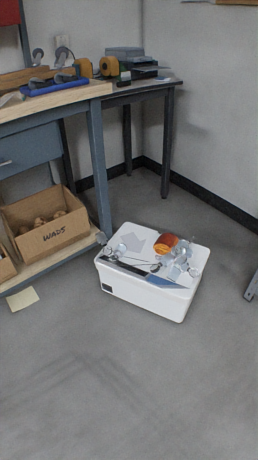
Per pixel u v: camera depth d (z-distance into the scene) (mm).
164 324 1098
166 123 1431
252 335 1027
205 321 1098
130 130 1784
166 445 729
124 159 1991
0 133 666
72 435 758
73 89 704
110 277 1123
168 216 1651
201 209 1697
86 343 1038
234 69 1137
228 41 1079
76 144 1651
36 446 721
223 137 1400
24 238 955
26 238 960
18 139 725
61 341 1044
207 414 801
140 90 1142
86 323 1111
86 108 797
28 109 645
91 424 790
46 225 990
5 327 1085
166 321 1109
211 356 974
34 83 711
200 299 1187
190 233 1528
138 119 1860
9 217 1125
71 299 1207
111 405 844
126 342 1040
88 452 715
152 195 1828
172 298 985
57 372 939
